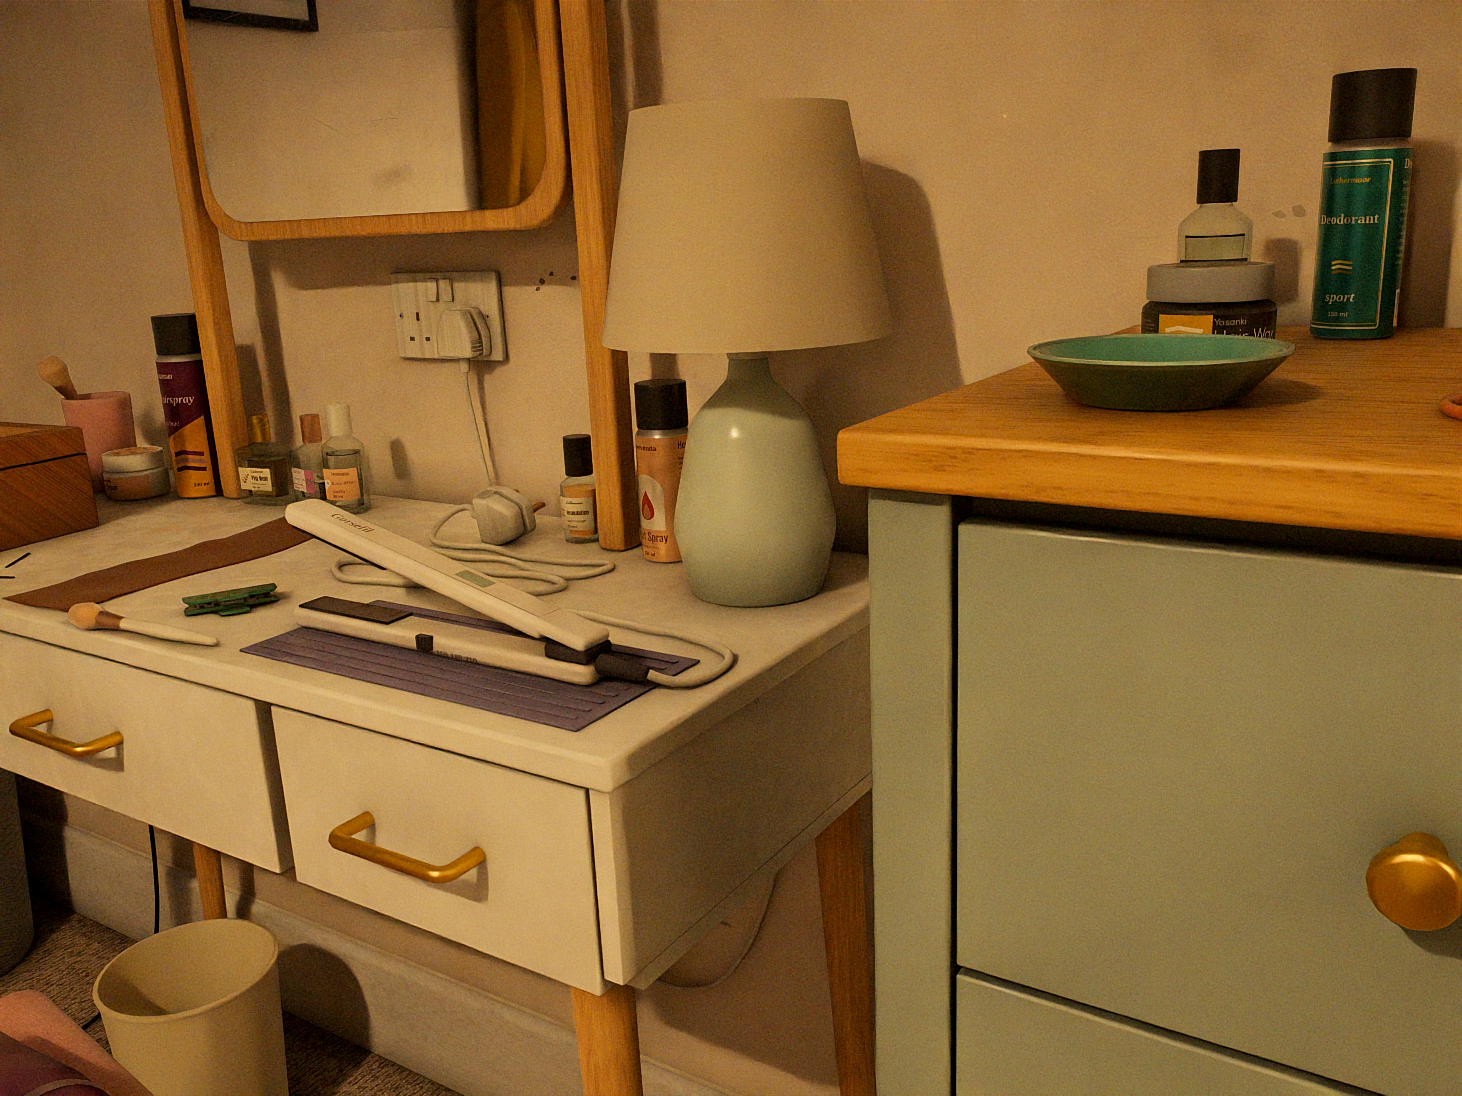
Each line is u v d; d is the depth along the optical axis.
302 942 1.639
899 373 0.987
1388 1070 0.460
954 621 0.516
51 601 0.986
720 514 0.871
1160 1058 0.510
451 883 0.754
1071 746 0.497
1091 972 0.517
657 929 0.719
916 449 0.487
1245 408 0.509
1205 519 0.466
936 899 0.549
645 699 0.733
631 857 0.689
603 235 0.989
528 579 0.990
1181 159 0.835
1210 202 0.720
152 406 1.555
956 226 0.932
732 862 0.783
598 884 0.686
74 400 1.380
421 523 1.193
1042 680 0.497
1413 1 0.744
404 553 0.815
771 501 0.867
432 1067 1.547
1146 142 0.845
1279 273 0.820
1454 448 0.416
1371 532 0.436
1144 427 0.478
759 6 0.975
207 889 1.611
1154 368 0.486
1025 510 0.505
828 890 1.041
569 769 0.668
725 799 0.768
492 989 1.468
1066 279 0.897
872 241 0.844
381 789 0.770
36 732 0.934
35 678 0.980
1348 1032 0.464
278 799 0.850
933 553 0.508
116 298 1.540
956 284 0.943
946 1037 0.565
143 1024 1.315
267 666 0.819
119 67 1.426
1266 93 0.798
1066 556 0.479
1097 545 0.471
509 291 1.188
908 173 0.942
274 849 0.853
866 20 0.931
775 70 0.981
